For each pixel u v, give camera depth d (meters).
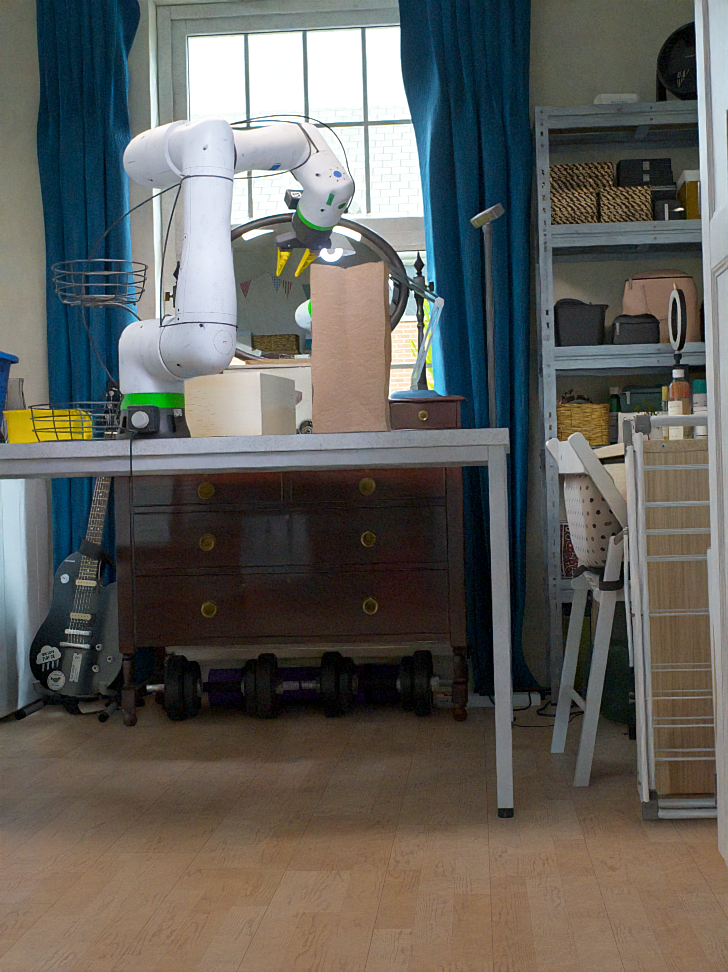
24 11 5.000
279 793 3.325
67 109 4.852
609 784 3.320
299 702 4.631
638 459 3.004
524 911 2.362
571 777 3.410
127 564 4.305
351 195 3.422
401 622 4.247
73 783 3.498
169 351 3.025
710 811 2.904
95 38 4.839
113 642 4.531
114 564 4.615
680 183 4.594
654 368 4.804
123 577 4.306
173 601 4.296
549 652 4.835
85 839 2.932
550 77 4.868
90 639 4.554
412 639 4.245
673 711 3.182
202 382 3.576
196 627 4.291
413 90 4.862
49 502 4.999
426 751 3.792
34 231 5.000
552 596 4.487
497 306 4.715
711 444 2.380
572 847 2.763
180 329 2.998
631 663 3.001
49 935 2.300
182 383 3.154
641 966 2.078
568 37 4.863
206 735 4.129
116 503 4.307
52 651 4.579
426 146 4.855
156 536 4.299
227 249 3.023
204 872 2.658
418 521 4.242
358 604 4.256
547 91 4.869
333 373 3.130
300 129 3.421
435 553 4.239
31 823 3.085
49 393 4.856
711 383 2.362
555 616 4.833
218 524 4.285
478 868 2.634
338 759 3.716
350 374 3.144
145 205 4.971
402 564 4.246
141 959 2.172
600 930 2.250
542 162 4.830
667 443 3.181
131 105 4.973
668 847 2.741
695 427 4.234
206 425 3.575
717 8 2.242
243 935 2.277
